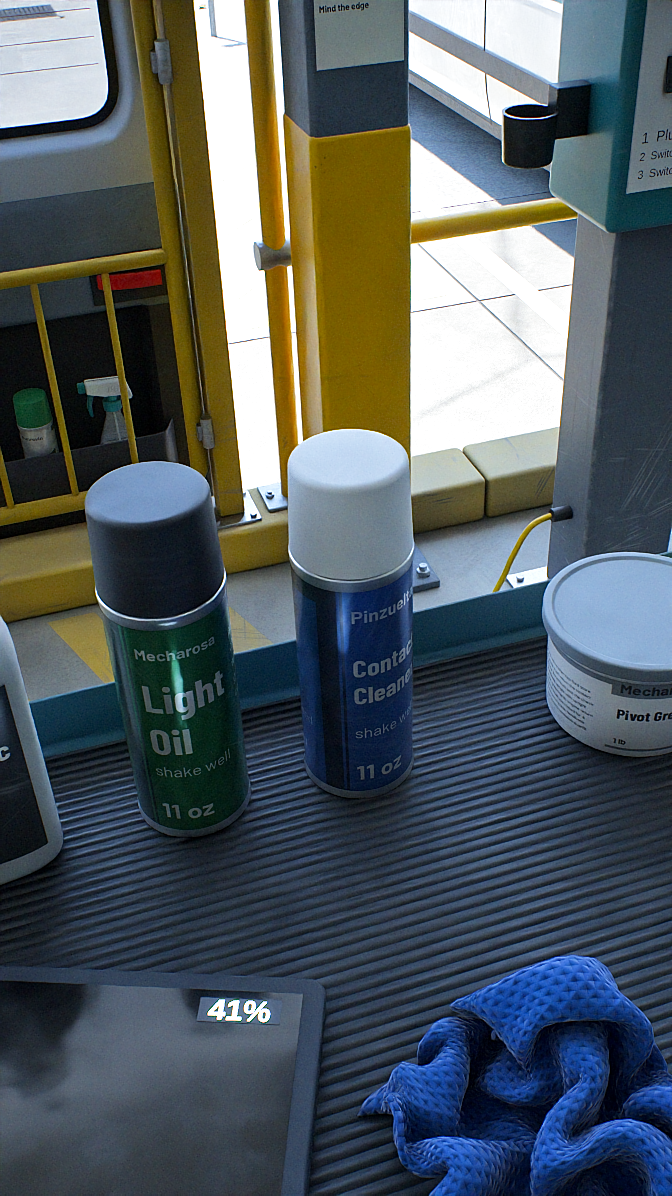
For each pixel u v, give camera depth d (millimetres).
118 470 581
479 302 4938
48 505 2183
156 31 1908
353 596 596
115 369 2292
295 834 667
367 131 1793
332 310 1943
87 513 557
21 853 634
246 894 635
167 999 574
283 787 696
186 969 598
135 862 655
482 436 4040
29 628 2218
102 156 1992
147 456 2268
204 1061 547
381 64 1743
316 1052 549
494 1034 556
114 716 731
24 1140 520
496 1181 486
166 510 551
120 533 546
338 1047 561
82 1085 540
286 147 1907
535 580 2268
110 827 676
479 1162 478
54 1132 522
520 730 727
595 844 653
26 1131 523
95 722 729
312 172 1806
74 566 2206
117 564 557
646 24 1530
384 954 601
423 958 599
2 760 594
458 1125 506
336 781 681
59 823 654
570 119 1665
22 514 2173
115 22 1914
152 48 1790
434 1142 488
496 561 2335
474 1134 519
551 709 734
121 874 649
